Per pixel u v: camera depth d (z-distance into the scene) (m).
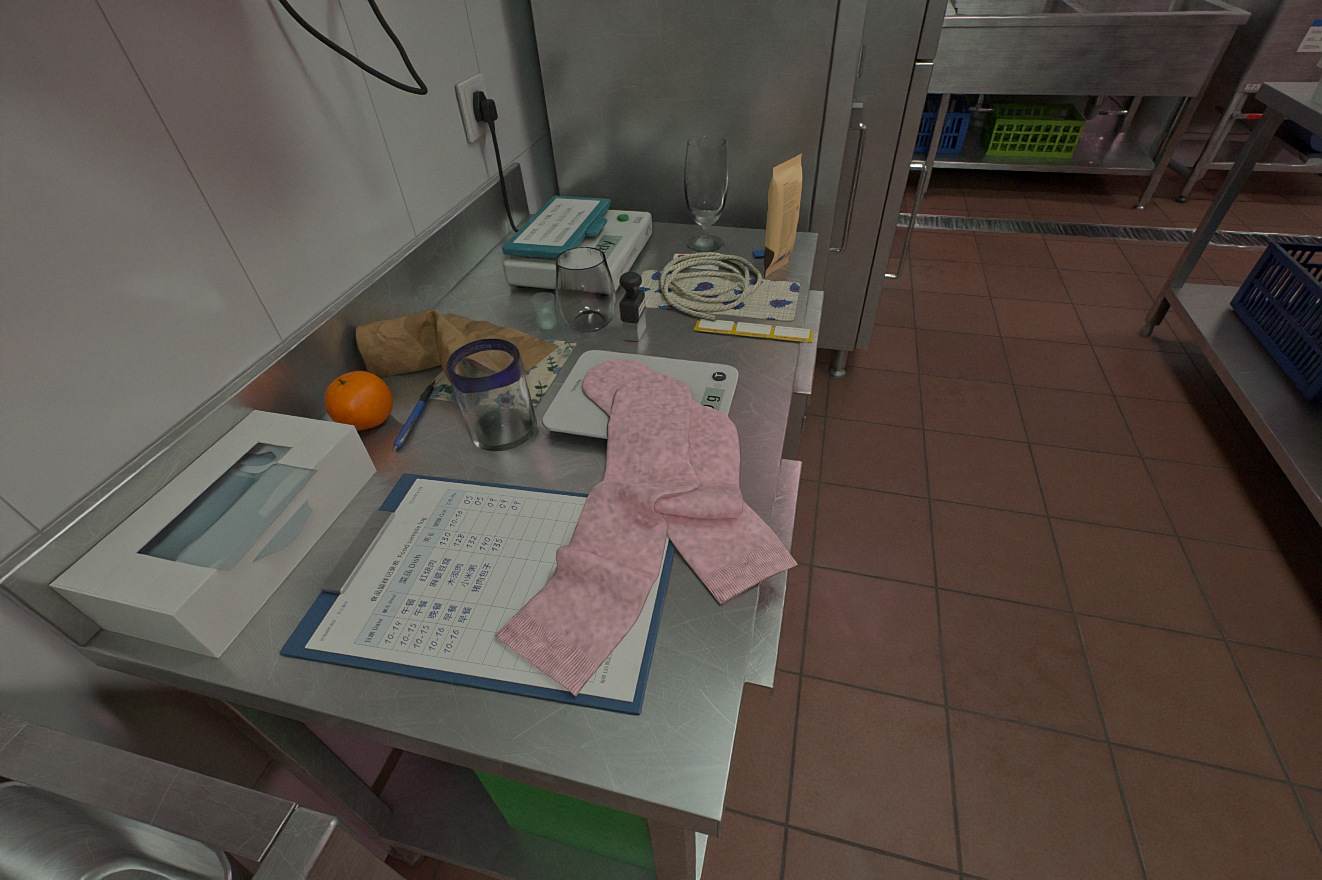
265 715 0.701
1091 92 2.767
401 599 0.572
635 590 0.543
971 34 2.736
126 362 0.571
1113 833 1.101
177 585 0.515
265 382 0.699
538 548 0.610
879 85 1.516
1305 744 1.199
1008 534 1.599
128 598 0.507
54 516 0.533
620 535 0.609
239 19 0.630
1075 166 3.013
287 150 0.705
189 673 0.531
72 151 0.509
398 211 0.900
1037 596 1.461
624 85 1.107
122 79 0.537
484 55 1.056
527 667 0.517
